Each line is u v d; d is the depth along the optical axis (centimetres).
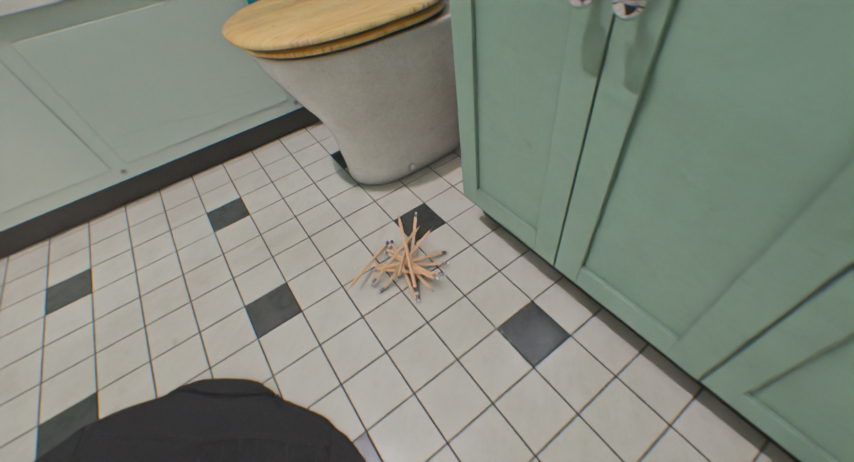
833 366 36.6
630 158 43.3
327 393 66.8
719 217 38.2
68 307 86.7
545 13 42.5
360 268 85.5
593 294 62.5
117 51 88.4
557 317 72.2
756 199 34.4
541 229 65.1
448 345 70.6
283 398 67.0
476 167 72.9
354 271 85.1
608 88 40.0
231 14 97.5
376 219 96.0
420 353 70.1
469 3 50.6
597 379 63.7
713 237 39.9
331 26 65.4
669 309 50.9
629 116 39.7
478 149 70.0
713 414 58.3
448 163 108.8
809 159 29.6
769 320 38.7
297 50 66.3
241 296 83.5
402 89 83.5
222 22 97.3
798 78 27.6
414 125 95.8
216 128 111.7
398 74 79.0
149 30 89.6
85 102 90.2
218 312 81.2
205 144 112.4
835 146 27.9
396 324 74.8
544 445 57.8
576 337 69.1
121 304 85.7
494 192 73.5
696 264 43.5
